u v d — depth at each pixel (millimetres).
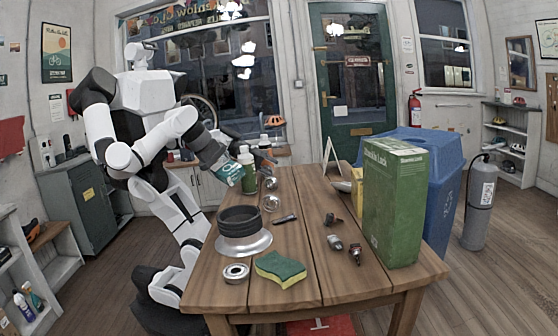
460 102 2765
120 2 2360
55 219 1763
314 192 1029
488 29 2433
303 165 1410
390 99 2776
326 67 2685
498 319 871
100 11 2370
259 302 492
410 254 519
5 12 974
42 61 1635
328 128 2875
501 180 2494
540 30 1491
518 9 1719
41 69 1648
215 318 550
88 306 1324
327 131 2885
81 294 1433
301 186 1109
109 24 2438
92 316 1239
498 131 2774
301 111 2819
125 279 1653
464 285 1207
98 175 2061
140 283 1164
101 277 1657
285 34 2572
